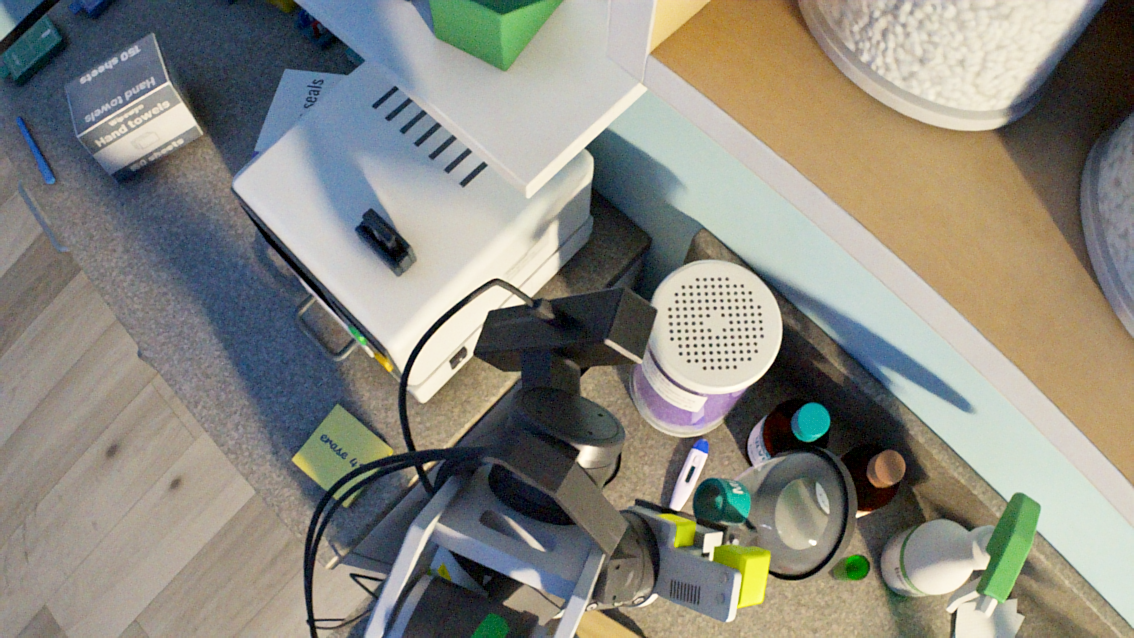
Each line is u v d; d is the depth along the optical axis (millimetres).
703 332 703
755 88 291
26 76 1011
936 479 793
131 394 1790
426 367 796
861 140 285
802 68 295
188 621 1632
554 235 825
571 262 936
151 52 886
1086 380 258
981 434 708
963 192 280
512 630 347
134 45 890
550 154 561
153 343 898
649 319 426
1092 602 711
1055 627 797
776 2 304
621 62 311
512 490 400
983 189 281
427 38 591
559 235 838
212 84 1010
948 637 797
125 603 1636
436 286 722
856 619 806
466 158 762
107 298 914
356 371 893
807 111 289
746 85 291
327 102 781
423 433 873
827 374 817
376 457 855
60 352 1817
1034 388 258
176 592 1651
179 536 1691
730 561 430
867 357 776
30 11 2028
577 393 456
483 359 506
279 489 850
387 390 887
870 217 276
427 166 759
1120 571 661
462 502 391
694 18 301
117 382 1798
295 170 757
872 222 275
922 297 274
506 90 577
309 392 884
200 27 1041
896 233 274
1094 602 711
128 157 933
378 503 849
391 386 889
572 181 763
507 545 370
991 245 274
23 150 981
